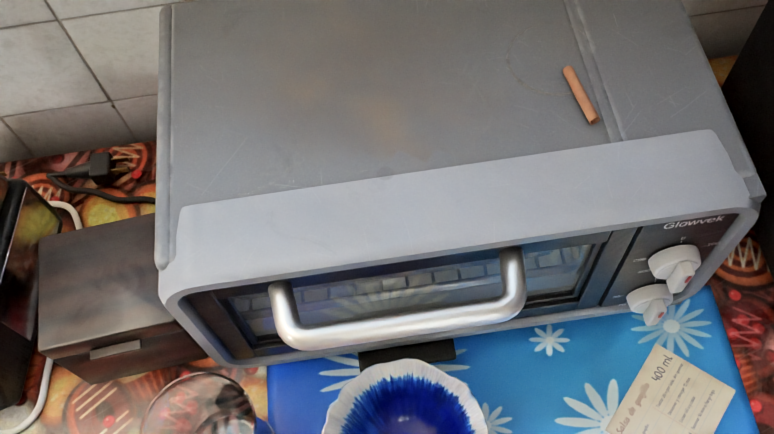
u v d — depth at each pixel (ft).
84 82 2.228
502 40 1.677
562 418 1.914
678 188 1.457
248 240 1.463
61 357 1.827
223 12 1.772
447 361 2.005
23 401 2.028
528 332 2.028
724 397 1.907
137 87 2.279
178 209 1.519
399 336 1.443
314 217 1.478
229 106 1.637
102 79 2.227
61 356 1.822
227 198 1.524
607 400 1.928
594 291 1.785
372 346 1.899
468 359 2.004
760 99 1.950
